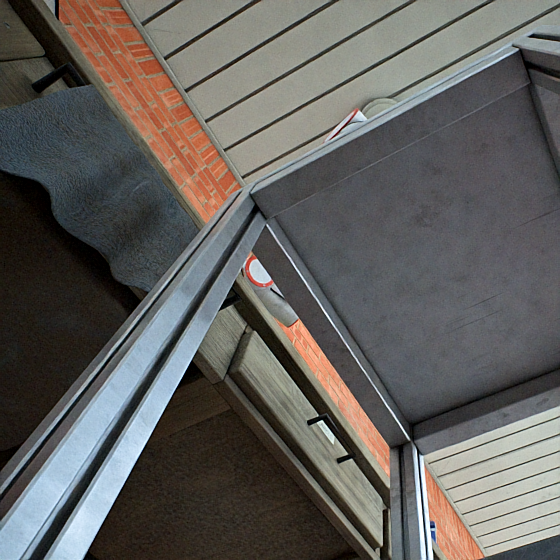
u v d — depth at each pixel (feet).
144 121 6.423
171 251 1.955
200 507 2.823
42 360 2.263
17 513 0.680
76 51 2.131
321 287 2.233
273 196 1.901
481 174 1.990
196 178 7.093
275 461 2.650
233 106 7.886
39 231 1.961
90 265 2.078
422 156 1.954
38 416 2.425
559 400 2.399
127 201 1.829
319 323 2.179
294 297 2.115
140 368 1.003
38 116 1.607
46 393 2.356
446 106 1.747
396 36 7.394
